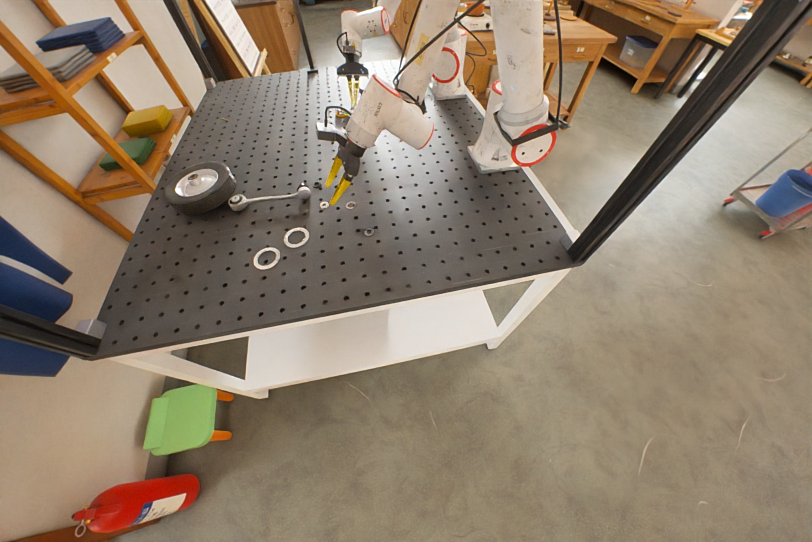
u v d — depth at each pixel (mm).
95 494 794
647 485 1044
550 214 746
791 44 3754
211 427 1018
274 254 674
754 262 1668
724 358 1324
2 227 674
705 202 1987
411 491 1057
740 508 983
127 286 625
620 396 1239
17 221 728
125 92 1209
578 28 1936
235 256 672
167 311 589
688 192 2049
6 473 601
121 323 577
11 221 713
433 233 722
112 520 713
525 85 522
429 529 989
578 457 1110
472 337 1168
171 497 904
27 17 800
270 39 2676
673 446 1117
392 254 671
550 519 997
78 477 760
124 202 1132
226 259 667
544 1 2230
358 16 897
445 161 877
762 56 270
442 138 952
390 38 4022
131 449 953
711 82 316
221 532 973
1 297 628
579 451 1122
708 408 1196
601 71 3383
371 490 1058
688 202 1983
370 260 662
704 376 1277
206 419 1016
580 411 1209
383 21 891
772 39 254
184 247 690
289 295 610
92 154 1005
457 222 729
